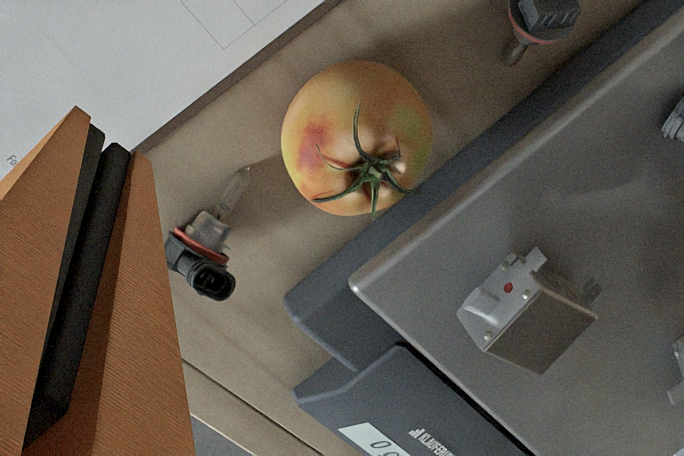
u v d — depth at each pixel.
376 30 0.672
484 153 0.715
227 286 0.684
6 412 0.086
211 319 0.745
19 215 0.102
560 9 0.661
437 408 0.806
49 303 0.097
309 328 0.732
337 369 0.775
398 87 0.647
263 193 0.706
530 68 0.724
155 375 0.100
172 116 0.651
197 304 0.734
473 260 0.727
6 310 0.093
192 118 0.662
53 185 0.108
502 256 0.734
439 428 0.817
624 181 0.735
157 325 0.105
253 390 0.790
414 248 0.706
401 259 0.707
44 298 0.097
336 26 0.662
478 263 0.730
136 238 0.112
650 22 0.701
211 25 0.629
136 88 0.634
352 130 0.635
